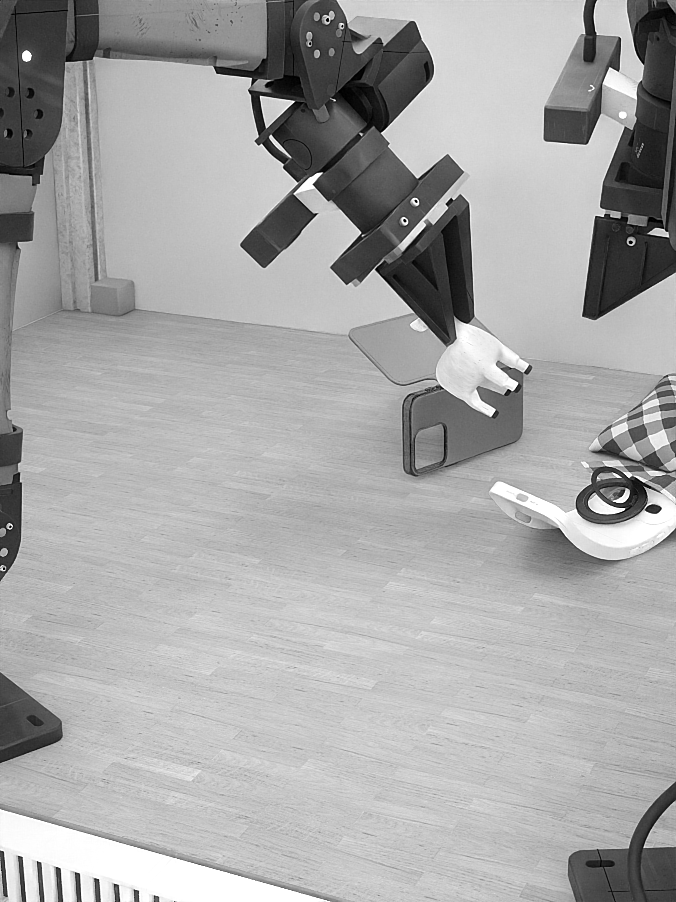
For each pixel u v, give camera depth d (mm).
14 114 914
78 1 939
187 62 1025
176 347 1778
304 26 1062
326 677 1063
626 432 1434
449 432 1414
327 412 1569
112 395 1620
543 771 953
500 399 1455
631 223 1087
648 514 1273
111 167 1881
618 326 1683
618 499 1300
